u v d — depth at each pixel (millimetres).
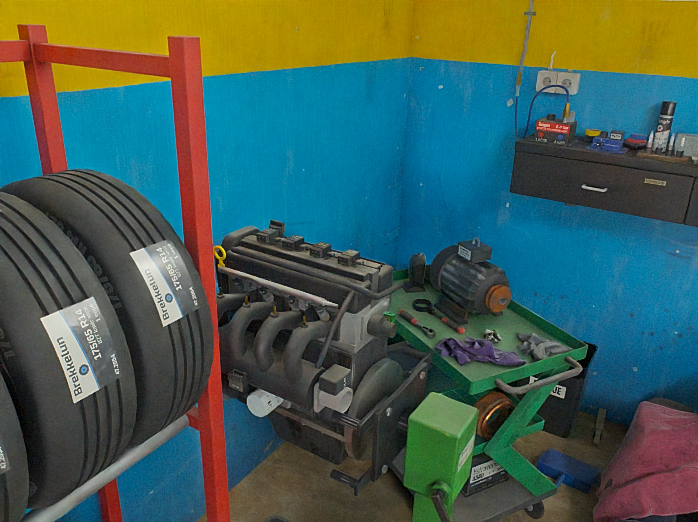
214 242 1979
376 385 1462
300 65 2148
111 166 1571
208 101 1810
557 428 2759
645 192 2195
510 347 2079
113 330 978
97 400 957
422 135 2943
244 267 1487
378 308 1429
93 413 956
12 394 1311
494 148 2772
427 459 1402
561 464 2602
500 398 2017
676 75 2301
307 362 1352
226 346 1415
